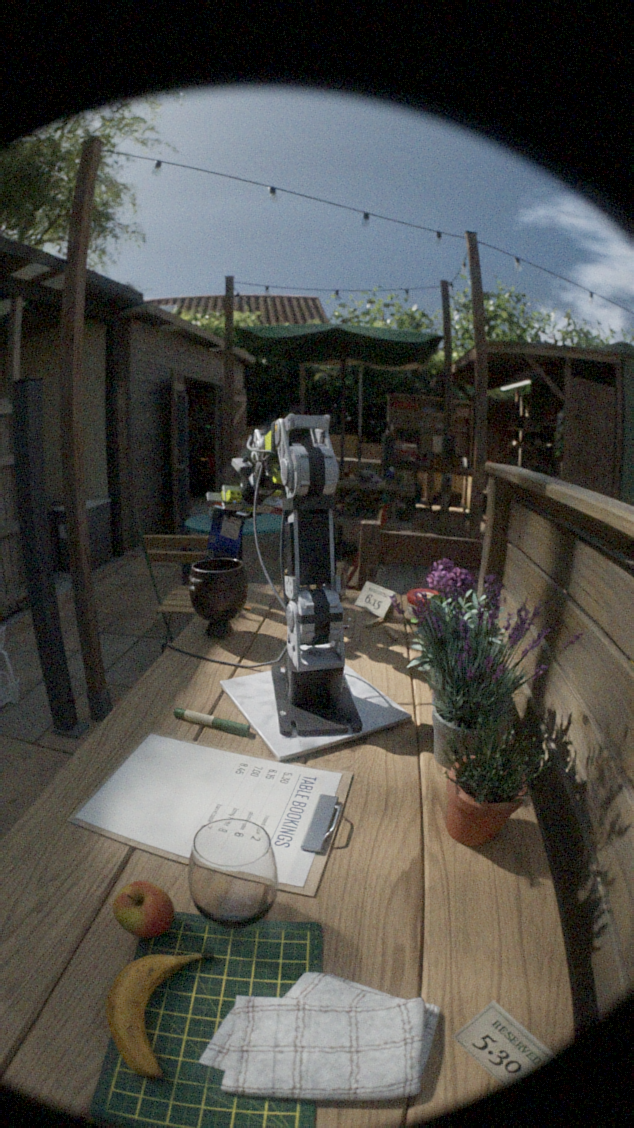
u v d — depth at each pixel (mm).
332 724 736
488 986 315
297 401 10469
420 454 7828
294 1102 223
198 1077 249
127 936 400
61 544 4266
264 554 4889
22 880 450
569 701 718
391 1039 260
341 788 625
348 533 5857
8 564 3207
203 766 670
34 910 413
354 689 852
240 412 7879
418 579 4168
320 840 526
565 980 291
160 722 780
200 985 348
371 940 397
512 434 6548
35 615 1828
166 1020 306
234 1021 306
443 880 462
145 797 604
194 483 8919
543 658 877
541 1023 252
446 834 531
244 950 390
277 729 743
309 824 553
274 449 789
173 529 6070
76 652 2833
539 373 3296
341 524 4243
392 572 4348
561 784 685
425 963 361
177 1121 200
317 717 755
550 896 405
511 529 1160
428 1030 275
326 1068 240
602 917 411
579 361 3550
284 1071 242
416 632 742
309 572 765
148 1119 198
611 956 345
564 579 790
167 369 5275
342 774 652
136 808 583
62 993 319
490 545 1230
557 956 324
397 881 470
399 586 3976
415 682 896
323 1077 233
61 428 1678
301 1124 199
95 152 1175
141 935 379
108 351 4045
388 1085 217
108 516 4520
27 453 1579
